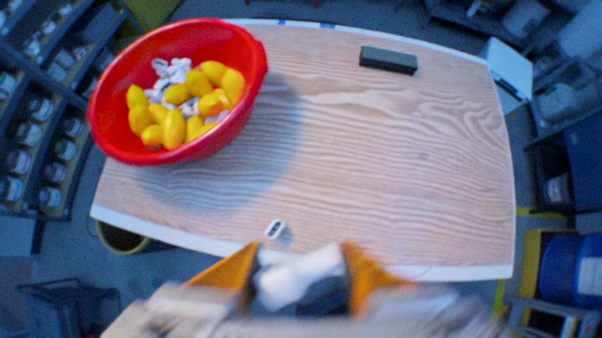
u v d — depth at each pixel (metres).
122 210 0.437
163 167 0.467
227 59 0.524
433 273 0.390
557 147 1.391
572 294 0.649
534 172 1.327
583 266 0.644
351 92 0.517
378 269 0.089
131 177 0.461
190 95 0.465
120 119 0.439
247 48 0.421
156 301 0.060
